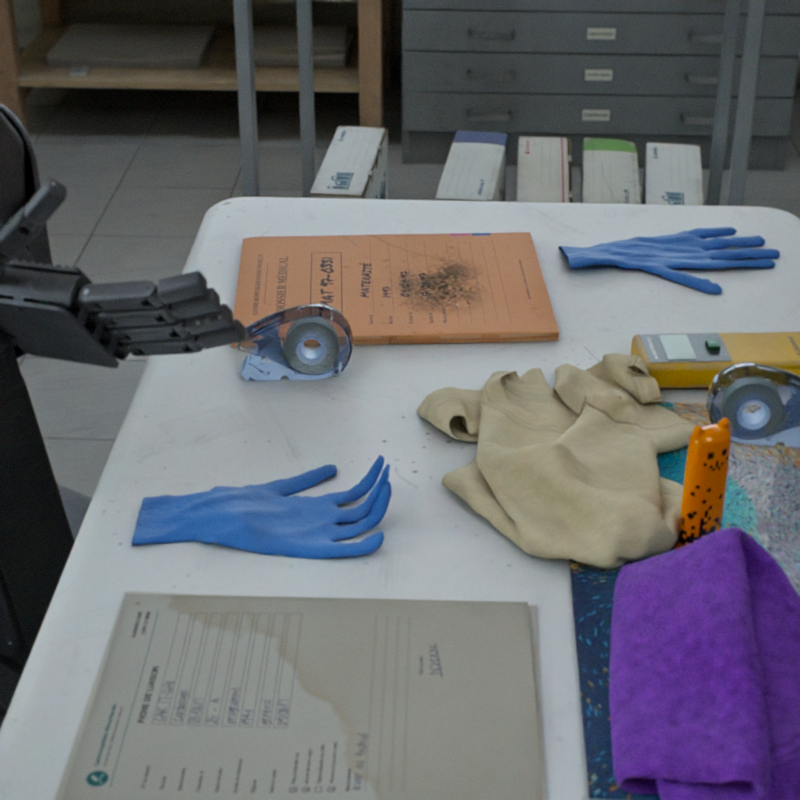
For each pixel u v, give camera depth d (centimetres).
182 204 371.7
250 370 136.2
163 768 93.2
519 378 134.1
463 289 150.9
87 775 92.3
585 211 171.0
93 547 114.3
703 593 98.4
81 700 99.3
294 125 421.4
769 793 90.0
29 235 89.5
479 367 139.0
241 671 101.1
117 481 122.2
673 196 260.2
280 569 111.8
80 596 109.0
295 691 99.4
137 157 399.7
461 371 138.3
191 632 104.9
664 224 167.8
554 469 114.5
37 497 155.6
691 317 147.9
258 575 111.2
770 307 149.8
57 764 94.1
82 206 370.6
